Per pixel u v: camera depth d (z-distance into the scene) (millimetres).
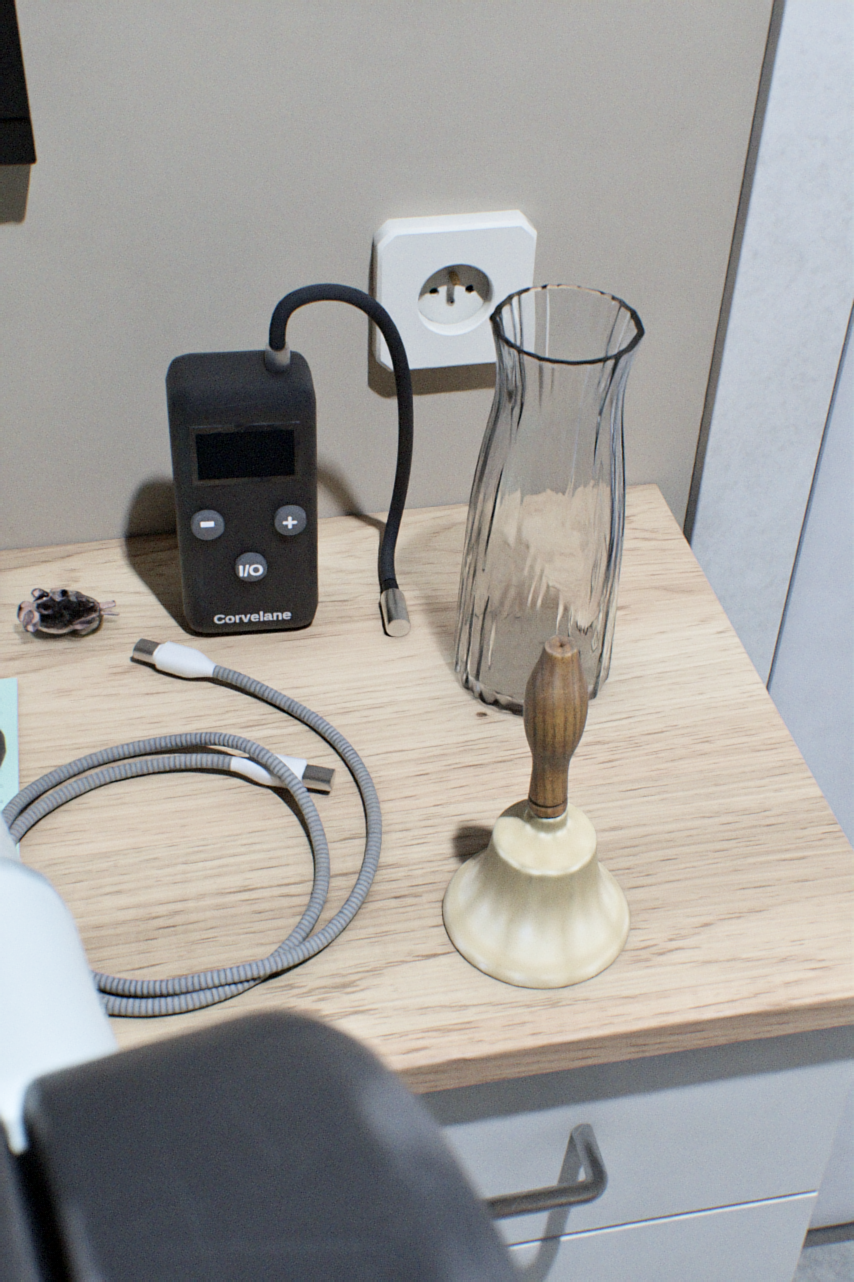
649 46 855
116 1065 132
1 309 872
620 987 752
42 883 233
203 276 883
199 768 842
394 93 842
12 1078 168
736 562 1070
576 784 842
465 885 773
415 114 851
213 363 835
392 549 958
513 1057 731
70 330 887
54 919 220
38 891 228
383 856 803
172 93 819
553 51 846
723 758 859
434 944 766
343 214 877
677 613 942
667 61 862
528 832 736
